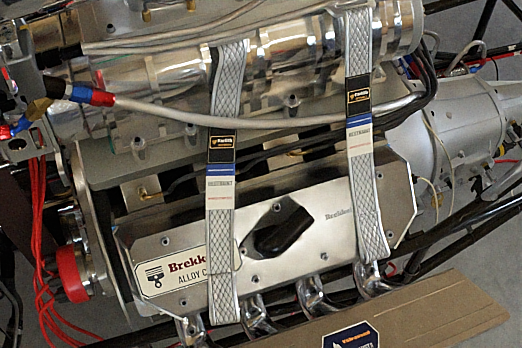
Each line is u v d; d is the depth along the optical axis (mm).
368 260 996
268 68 893
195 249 946
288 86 1016
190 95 904
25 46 675
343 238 1007
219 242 951
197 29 770
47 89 729
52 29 852
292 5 855
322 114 932
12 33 650
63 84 741
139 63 846
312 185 978
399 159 1009
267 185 1036
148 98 876
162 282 942
